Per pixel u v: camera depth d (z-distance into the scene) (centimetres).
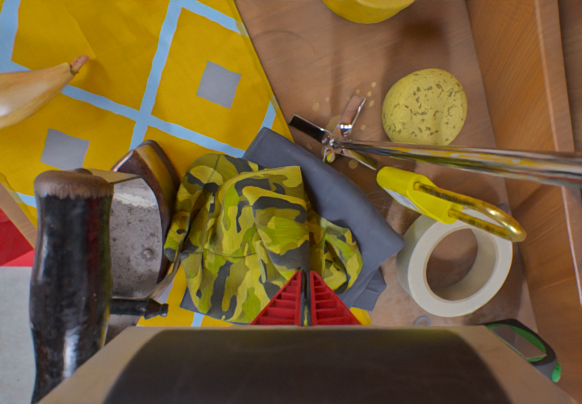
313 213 25.3
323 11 23.7
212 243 24.4
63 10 20.8
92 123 22.6
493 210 15.4
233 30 22.8
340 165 26.9
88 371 7.0
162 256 22.2
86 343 14.6
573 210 25.2
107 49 21.7
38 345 13.9
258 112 24.5
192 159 24.5
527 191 27.9
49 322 13.5
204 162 24.0
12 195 23.0
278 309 13.1
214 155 24.3
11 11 20.4
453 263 31.6
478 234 30.4
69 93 21.9
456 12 25.4
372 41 24.8
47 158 22.8
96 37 21.4
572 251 26.3
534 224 28.9
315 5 23.5
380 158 27.4
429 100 23.3
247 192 20.4
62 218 12.8
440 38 25.7
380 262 27.1
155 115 23.2
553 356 29.0
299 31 23.7
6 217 70.6
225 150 24.8
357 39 24.6
